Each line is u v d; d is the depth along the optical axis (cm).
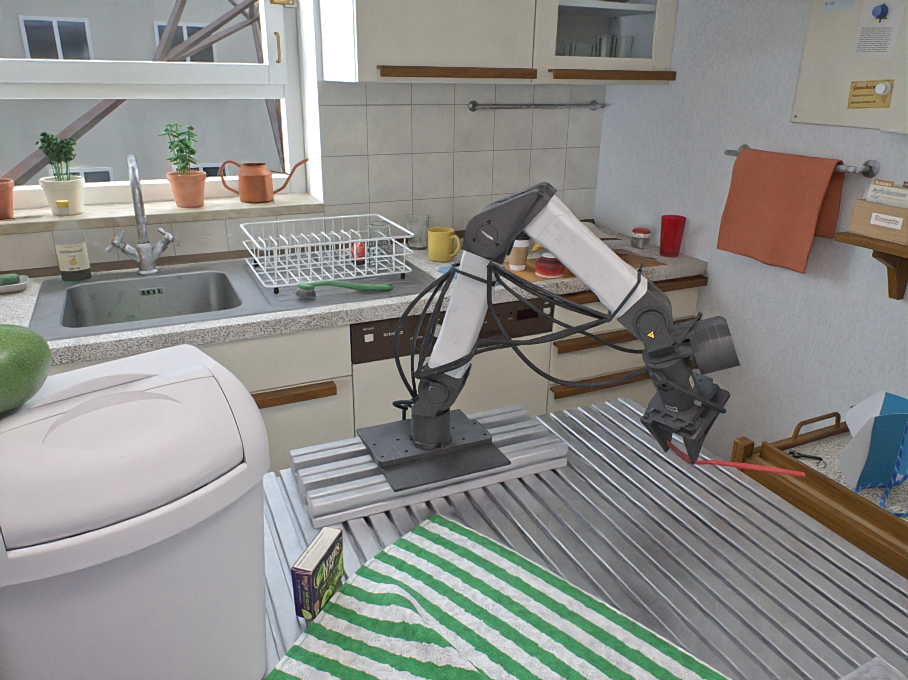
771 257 179.1
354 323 165.7
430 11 175.3
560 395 200.8
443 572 89.5
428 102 216.6
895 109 152.8
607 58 202.9
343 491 100.9
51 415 54.5
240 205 206.0
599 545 95.8
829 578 90.7
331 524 99.3
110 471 53.4
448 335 101.5
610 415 132.4
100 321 183.2
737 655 78.0
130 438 55.3
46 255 184.5
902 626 82.5
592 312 92.1
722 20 193.3
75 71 188.8
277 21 206.6
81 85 192.4
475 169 231.5
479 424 116.5
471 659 76.3
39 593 53.0
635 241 225.4
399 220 225.6
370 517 101.0
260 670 72.5
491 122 228.3
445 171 227.0
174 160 196.2
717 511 103.8
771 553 95.0
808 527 100.6
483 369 189.6
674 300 212.9
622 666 75.8
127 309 185.3
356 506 100.7
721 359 91.6
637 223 238.0
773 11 178.3
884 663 76.7
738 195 186.8
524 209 89.9
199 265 196.6
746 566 92.2
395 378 178.2
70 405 55.8
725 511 103.8
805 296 181.7
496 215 91.2
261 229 207.1
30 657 54.8
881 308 163.4
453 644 78.3
